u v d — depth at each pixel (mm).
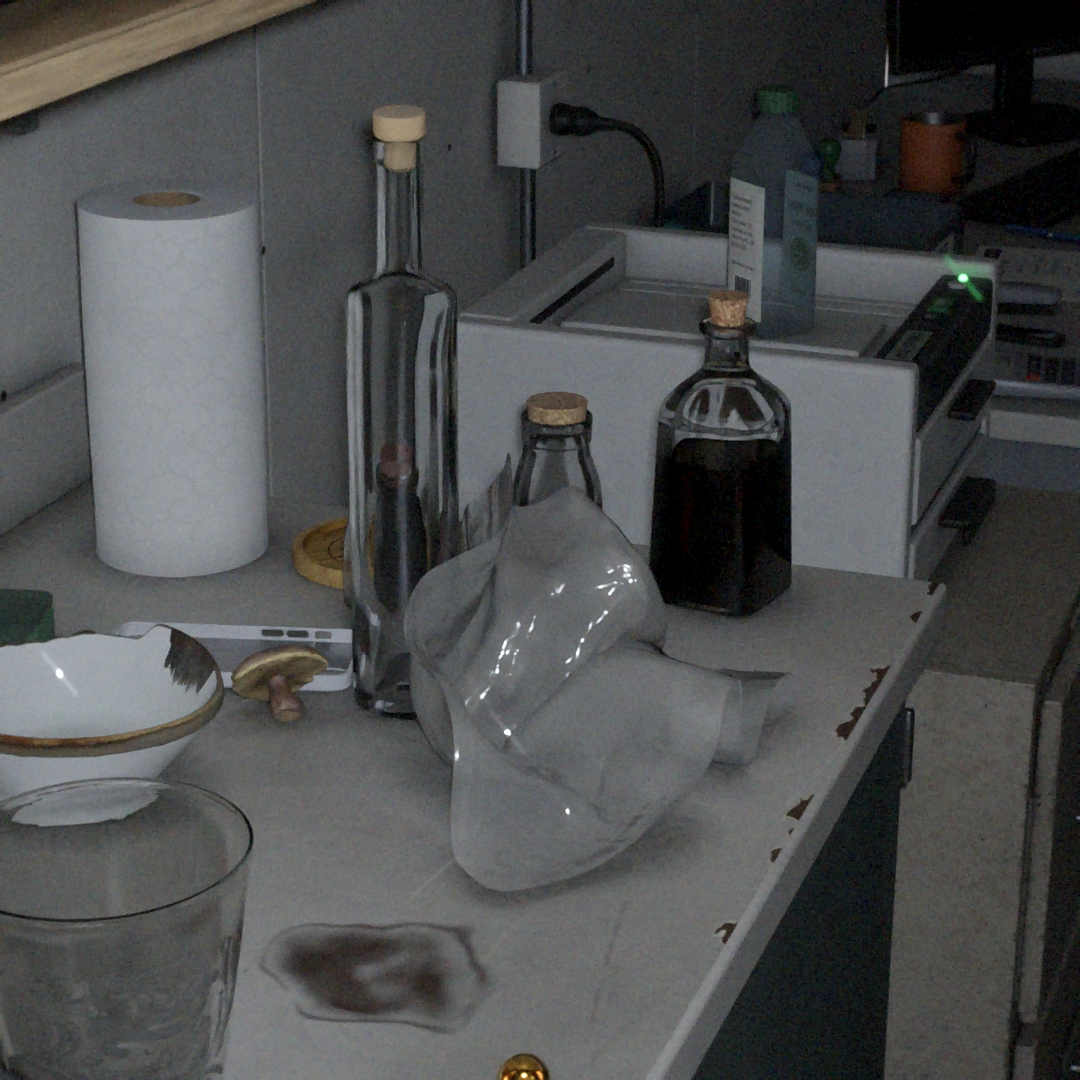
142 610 1656
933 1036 2290
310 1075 1162
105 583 1698
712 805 1408
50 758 1350
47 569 1720
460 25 2503
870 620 1647
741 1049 1399
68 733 1443
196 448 1682
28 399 1789
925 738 2202
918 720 2198
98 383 1684
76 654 1462
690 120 3262
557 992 1229
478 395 2285
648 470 2255
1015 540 2460
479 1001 1221
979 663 2195
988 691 2169
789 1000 1498
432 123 2467
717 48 3339
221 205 1665
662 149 3166
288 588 1692
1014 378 2663
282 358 2216
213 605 1664
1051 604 2315
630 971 1247
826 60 3889
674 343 2217
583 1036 1193
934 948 2262
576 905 1306
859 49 4081
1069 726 2234
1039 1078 2341
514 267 2726
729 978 1265
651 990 1231
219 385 1676
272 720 1506
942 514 2334
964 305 2373
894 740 1706
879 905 1727
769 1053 1465
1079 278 3080
